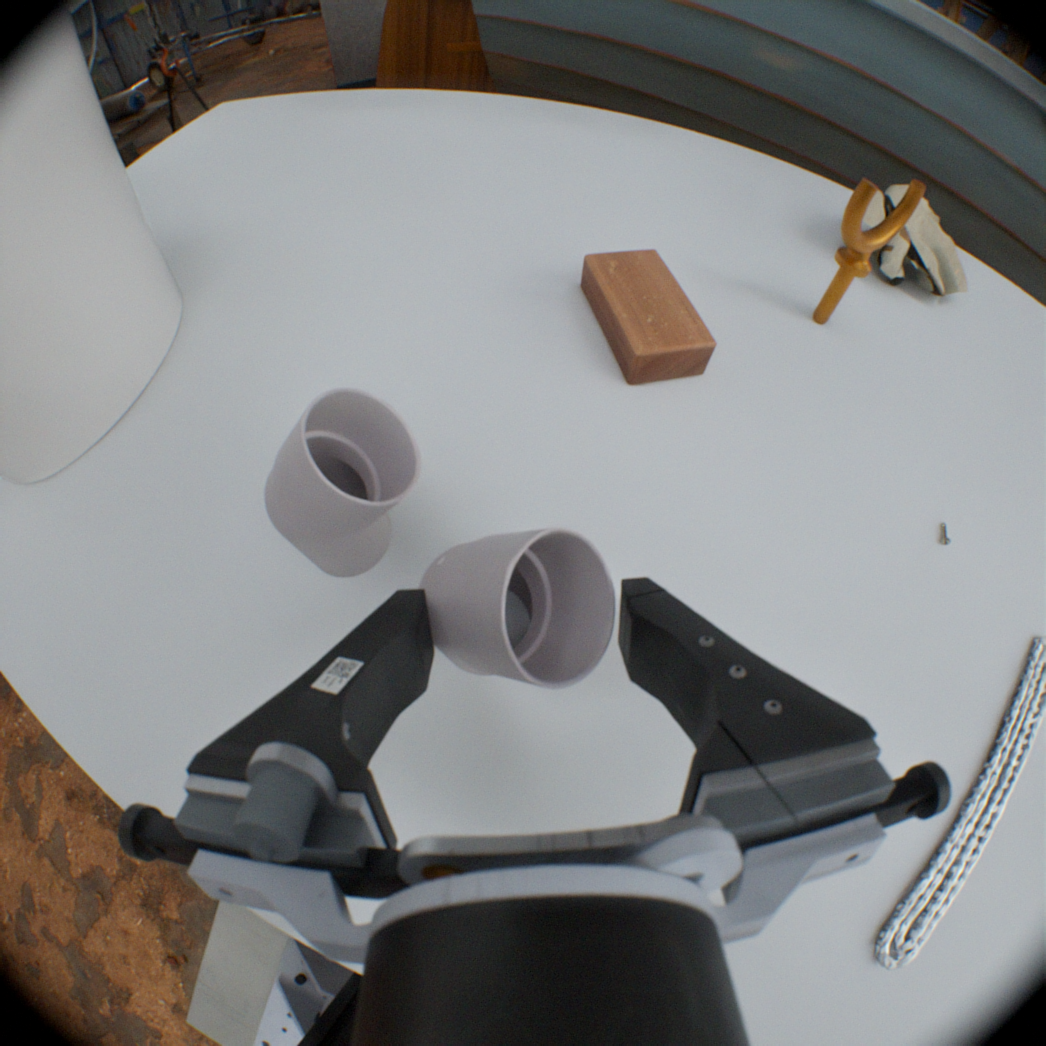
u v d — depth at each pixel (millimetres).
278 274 311
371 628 132
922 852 158
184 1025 519
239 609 210
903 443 255
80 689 187
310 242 327
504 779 183
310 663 201
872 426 259
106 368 228
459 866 59
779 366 275
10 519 227
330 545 183
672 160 391
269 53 2978
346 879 70
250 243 332
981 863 150
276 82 2466
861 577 219
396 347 276
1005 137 318
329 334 282
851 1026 121
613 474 241
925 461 250
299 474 149
